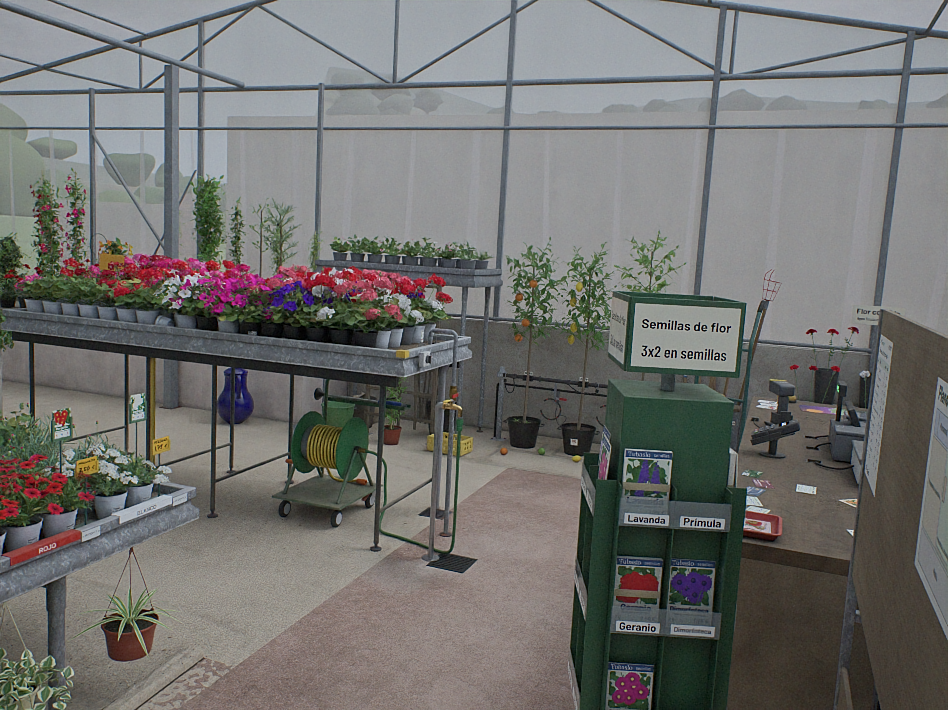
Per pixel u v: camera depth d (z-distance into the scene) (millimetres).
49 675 2394
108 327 4633
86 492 2619
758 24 6152
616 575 1319
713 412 1294
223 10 7834
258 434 6523
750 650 2014
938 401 1042
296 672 2978
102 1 7336
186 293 4406
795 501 2360
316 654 3113
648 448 1304
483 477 5638
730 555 1324
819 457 2922
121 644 2690
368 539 4343
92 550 2548
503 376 6664
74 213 8181
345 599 3602
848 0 5543
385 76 7312
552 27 6720
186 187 8002
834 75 5984
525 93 6858
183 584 3671
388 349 4013
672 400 1293
